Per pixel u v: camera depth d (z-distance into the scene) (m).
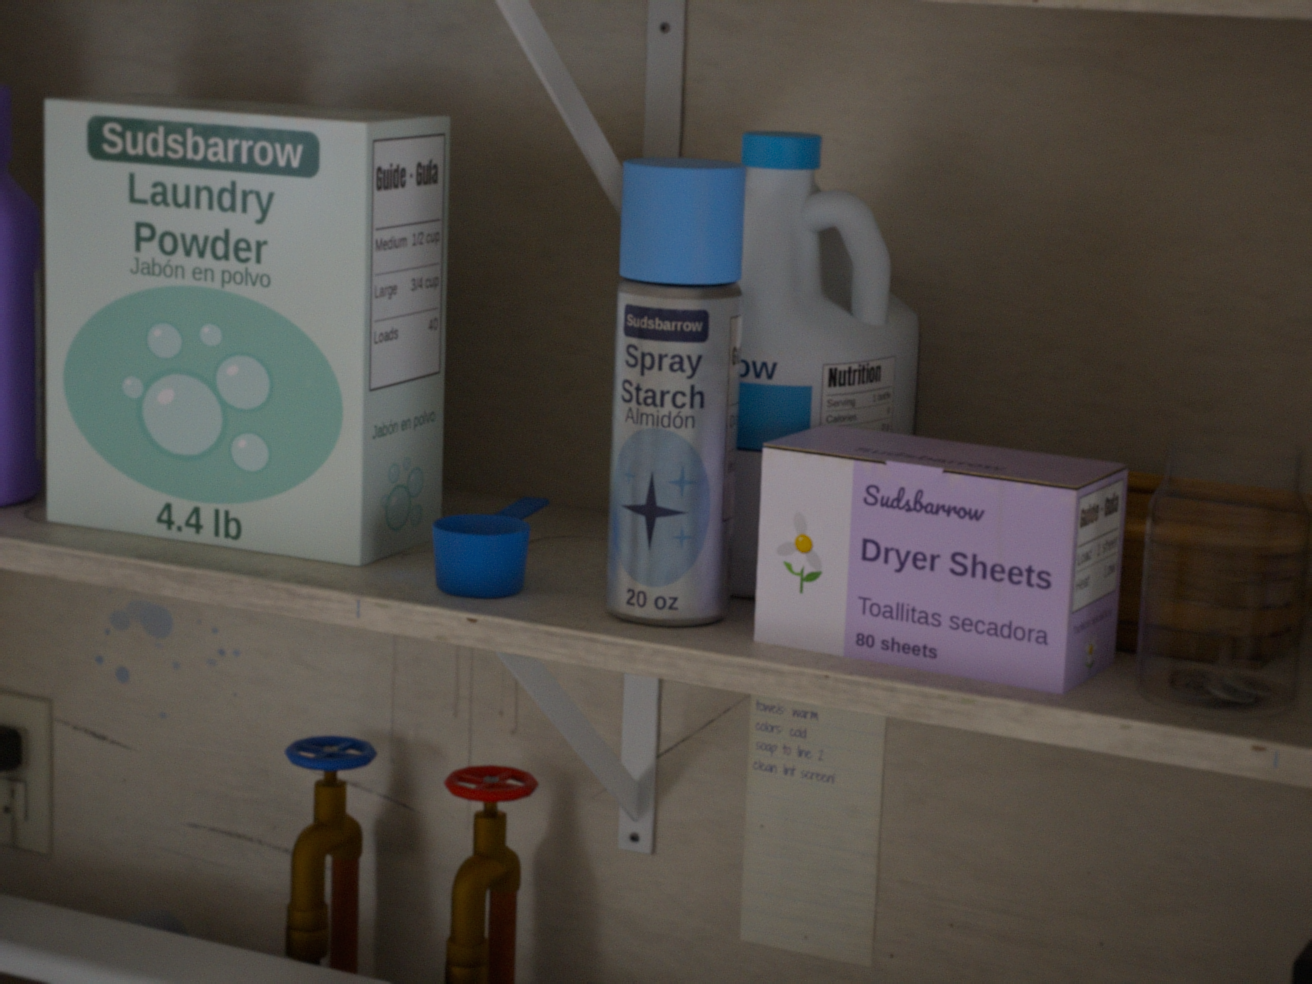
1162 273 1.570
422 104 1.764
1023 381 1.617
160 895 1.962
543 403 1.761
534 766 1.808
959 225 1.619
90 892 1.990
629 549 1.462
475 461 1.790
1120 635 1.445
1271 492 1.509
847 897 1.722
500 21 1.730
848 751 1.705
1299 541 1.401
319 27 1.789
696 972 1.779
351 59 1.782
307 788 1.891
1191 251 1.561
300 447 1.576
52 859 2.001
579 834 1.801
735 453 1.471
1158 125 1.558
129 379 1.616
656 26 1.679
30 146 1.906
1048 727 1.344
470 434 1.788
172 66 1.844
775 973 1.754
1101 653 1.408
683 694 1.750
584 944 1.813
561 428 1.758
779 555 1.430
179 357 1.599
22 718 1.984
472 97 1.748
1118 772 1.631
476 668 1.815
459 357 1.783
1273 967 1.608
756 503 1.514
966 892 1.686
